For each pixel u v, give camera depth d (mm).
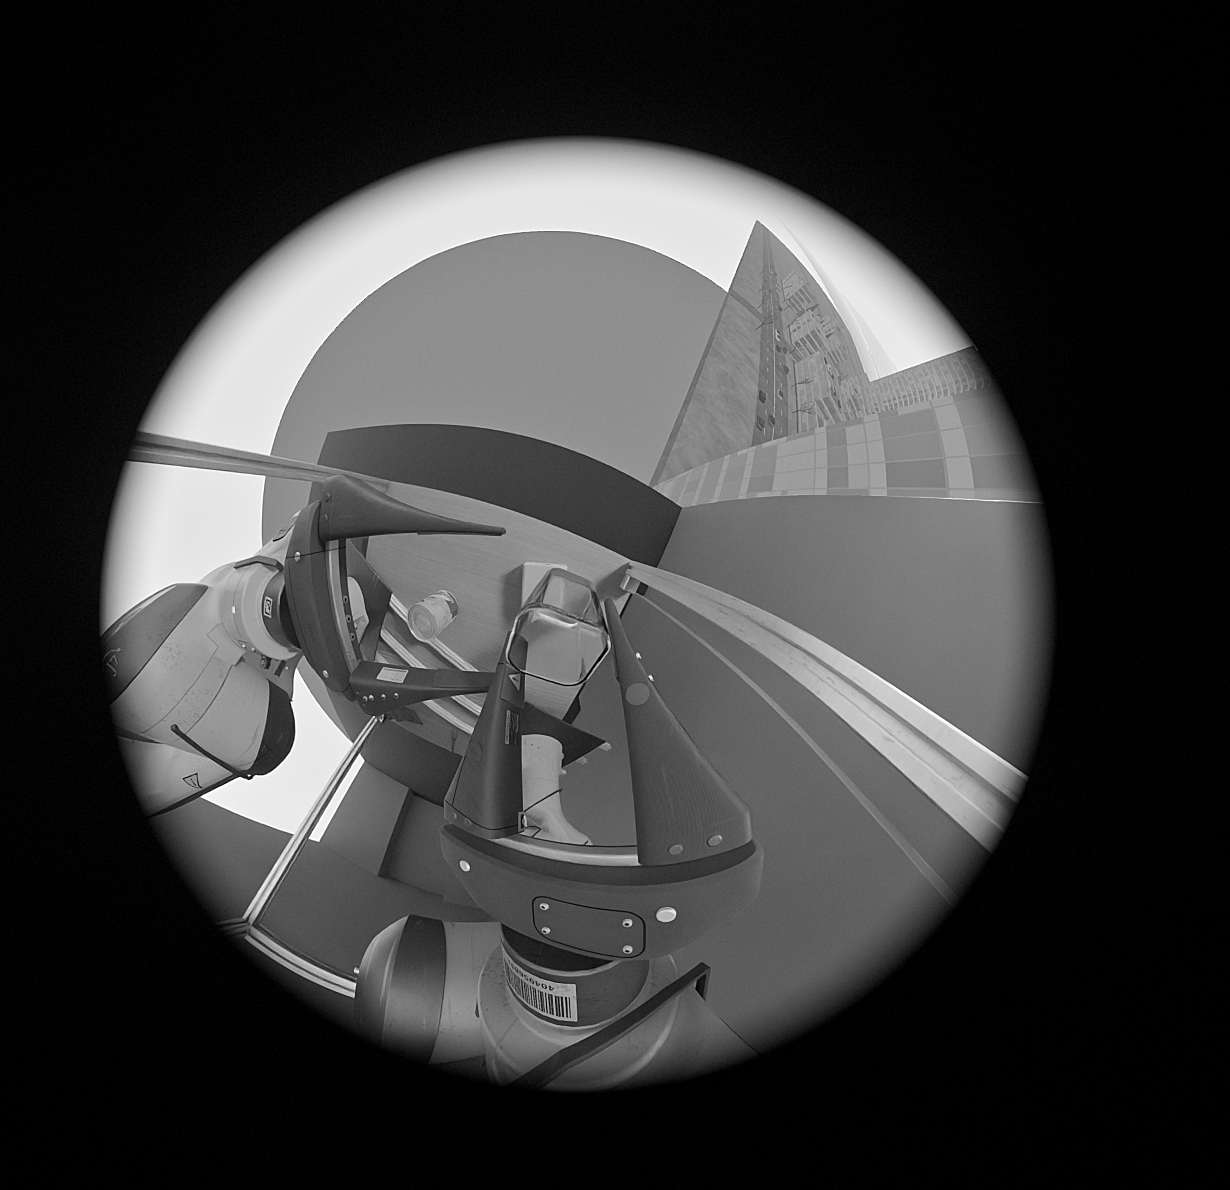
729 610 152
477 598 404
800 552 364
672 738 55
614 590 428
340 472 123
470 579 389
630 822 507
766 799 185
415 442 805
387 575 354
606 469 1090
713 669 567
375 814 1282
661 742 56
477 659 451
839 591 220
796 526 375
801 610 348
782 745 234
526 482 1076
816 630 285
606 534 1238
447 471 962
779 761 218
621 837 481
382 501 59
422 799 2696
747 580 595
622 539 1257
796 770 164
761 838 121
